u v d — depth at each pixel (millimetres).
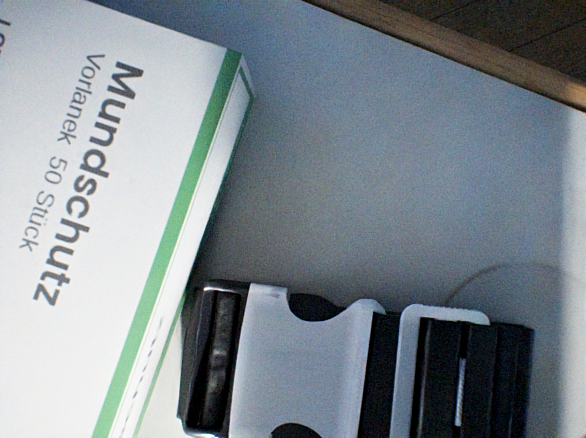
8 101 349
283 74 433
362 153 431
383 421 399
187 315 430
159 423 428
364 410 400
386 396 400
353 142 431
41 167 348
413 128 431
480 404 394
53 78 349
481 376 395
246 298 401
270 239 430
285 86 433
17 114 349
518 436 395
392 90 432
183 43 349
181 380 404
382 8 434
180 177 347
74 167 347
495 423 397
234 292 406
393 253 429
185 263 386
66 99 349
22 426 344
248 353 400
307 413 398
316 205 430
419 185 430
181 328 429
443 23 1297
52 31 350
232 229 431
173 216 346
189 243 378
